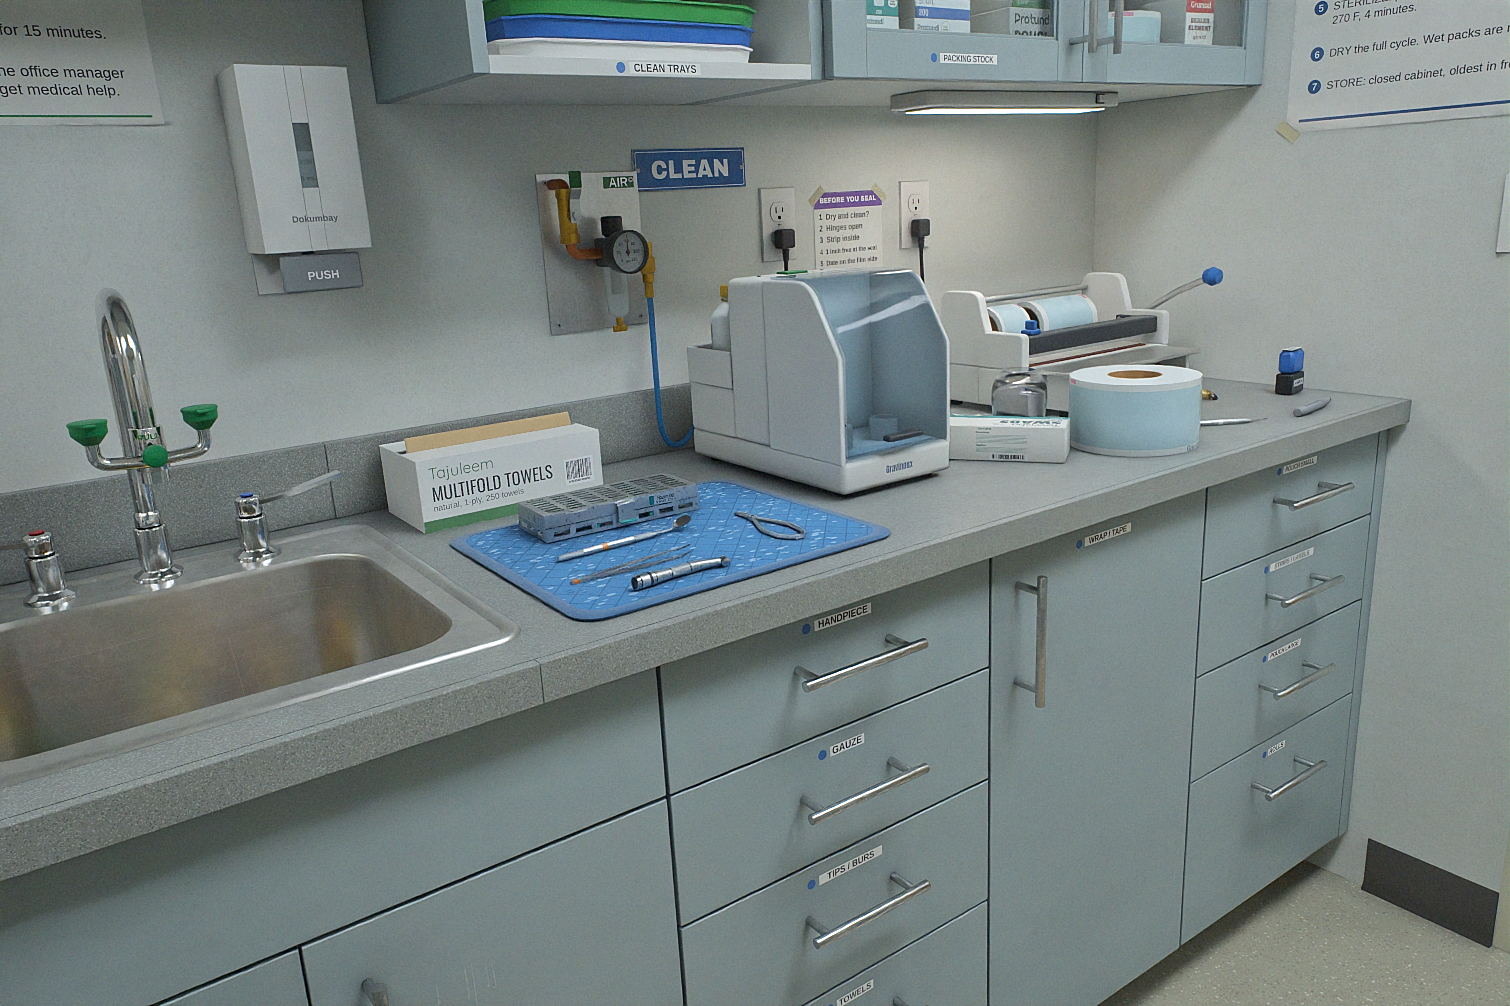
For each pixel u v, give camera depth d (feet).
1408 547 6.030
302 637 4.156
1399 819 6.376
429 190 4.686
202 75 4.120
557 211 5.027
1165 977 5.975
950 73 4.808
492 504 4.510
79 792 2.497
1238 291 6.532
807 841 3.953
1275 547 5.506
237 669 4.038
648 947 3.611
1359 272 5.954
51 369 4.018
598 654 3.170
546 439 4.597
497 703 3.008
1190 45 5.754
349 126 4.145
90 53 3.906
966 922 4.597
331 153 4.126
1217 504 5.120
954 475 4.819
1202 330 6.771
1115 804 5.095
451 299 4.830
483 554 4.008
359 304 4.606
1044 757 4.701
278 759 2.687
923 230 6.254
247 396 4.420
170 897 2.693
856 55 4.493
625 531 4.203
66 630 3.702
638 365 5.442
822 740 3.901
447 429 4.866
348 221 4.207
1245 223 6.416
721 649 3.554
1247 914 6.446
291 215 4.086
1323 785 6.334
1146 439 4.932
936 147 6.318
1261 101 6.203
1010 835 4.663
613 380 5.376
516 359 5.060
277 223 4.063
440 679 2.992
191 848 2.700
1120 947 5.359
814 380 4.480
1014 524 4.147
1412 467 5.930
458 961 3.201
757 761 3.746
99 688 3.786
